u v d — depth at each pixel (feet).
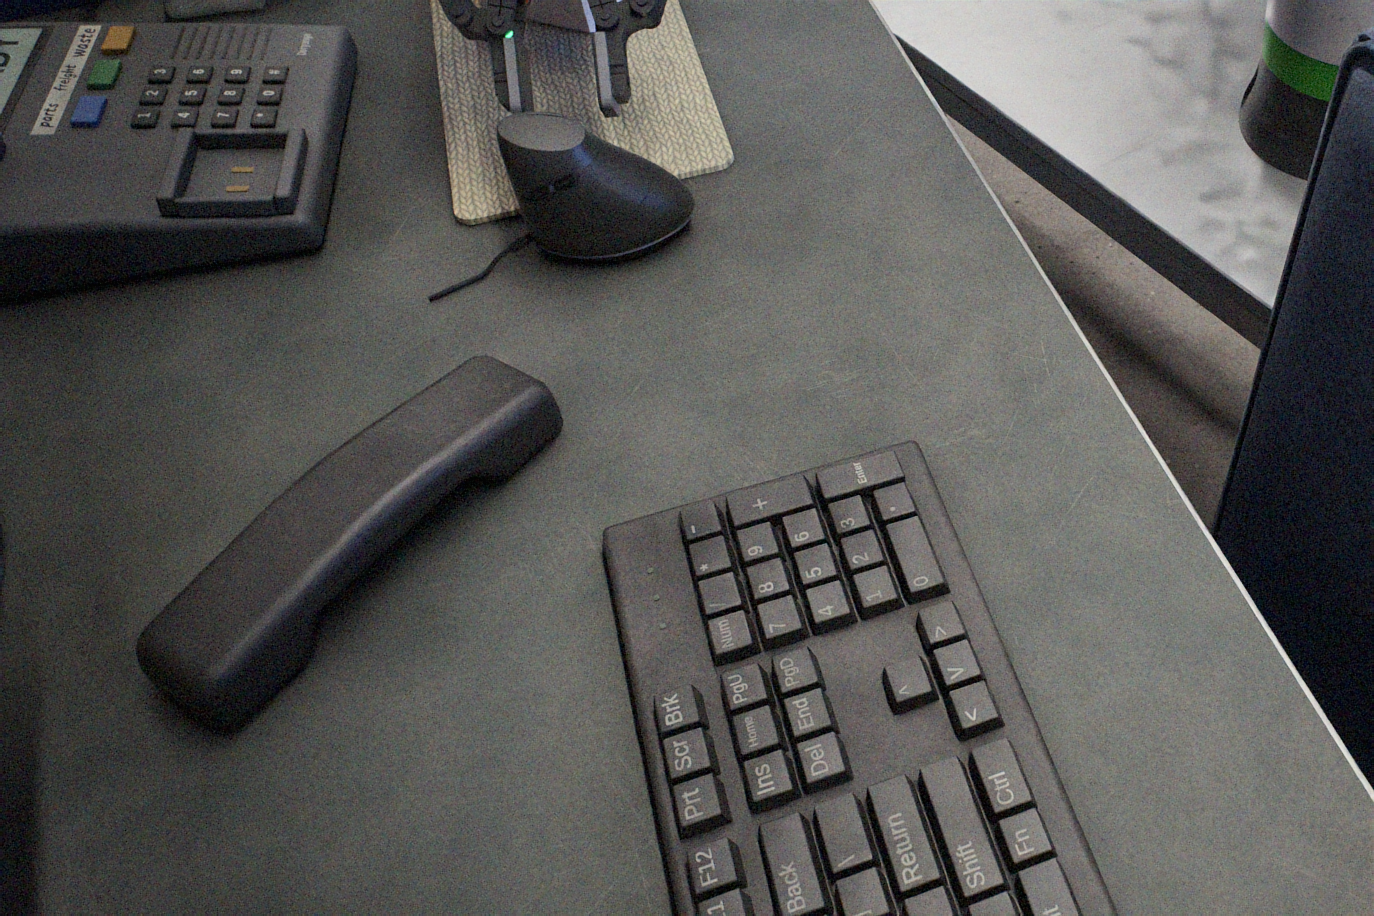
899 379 1.980
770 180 2.300
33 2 2.621
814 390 1.962
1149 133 3.348
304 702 1.593
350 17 2.637
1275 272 2.997
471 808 1.506
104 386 1.940
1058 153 3.288
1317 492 2.103
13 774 1.515
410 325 2.039
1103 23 3.697
